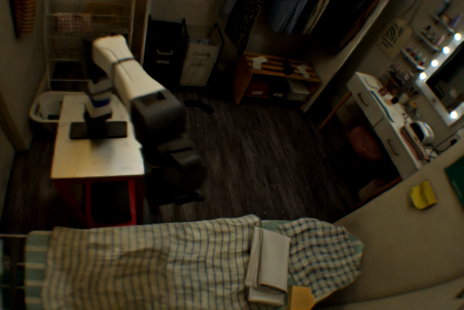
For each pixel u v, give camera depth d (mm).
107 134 832
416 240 704
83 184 1539
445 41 1576
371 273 861
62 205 1412
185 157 391
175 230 720
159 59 1934
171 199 484
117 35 466
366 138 1968
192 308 605
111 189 1269
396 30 1976
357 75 1983
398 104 1933
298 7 1616
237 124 2271
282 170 2110
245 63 2233
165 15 2001
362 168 2433
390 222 811
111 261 616
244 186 1911
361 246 874
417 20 1788
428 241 661
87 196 1313
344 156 2453
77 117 844
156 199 483
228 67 2414
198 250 710
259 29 2311
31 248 555
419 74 1848
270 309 656
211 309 617
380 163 2271
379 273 826
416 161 1523
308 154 2313
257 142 2213
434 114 1742
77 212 935
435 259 626
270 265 678
